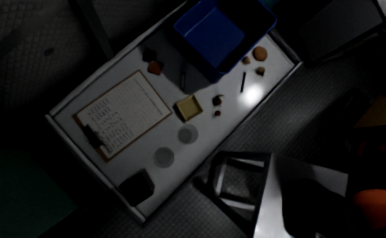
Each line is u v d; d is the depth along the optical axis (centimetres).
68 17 56.2
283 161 92.4
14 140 70.7
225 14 95.2
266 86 95.0
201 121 87.5
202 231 163.7
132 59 85.0
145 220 79.1
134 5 76.0
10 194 53.9
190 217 163.2
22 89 62.6
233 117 90.3
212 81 87.6
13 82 57.2
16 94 61.9
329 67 205.1
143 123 82.6
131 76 83.8
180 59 88.8
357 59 214.6
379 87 216.8
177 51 89.0
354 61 213.3
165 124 84.5
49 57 62.6
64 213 71.3
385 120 145.8
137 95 83.4
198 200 165.9
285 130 187.2
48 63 64.1
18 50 50.5
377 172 188.2
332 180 96.2
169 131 84.5
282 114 188.5
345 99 201.3
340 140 178.2
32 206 59.0
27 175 68.8
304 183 89.2
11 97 61.0
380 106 163.2
